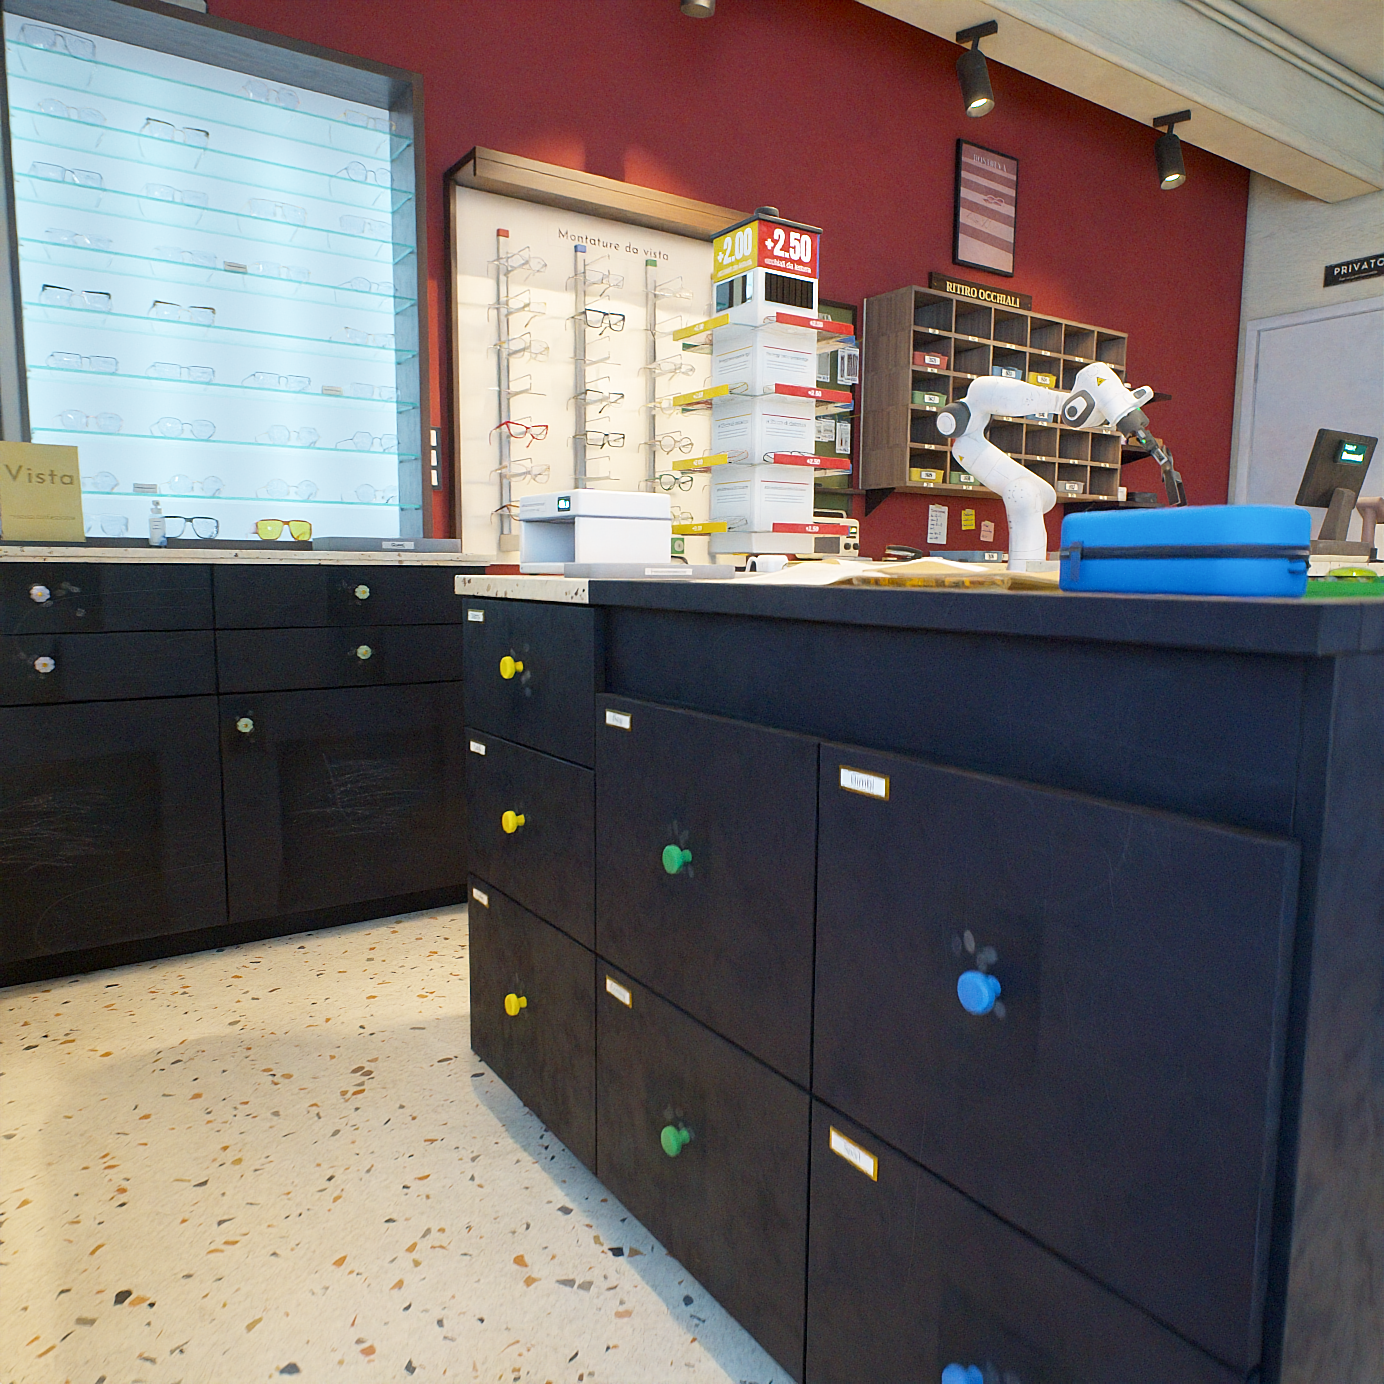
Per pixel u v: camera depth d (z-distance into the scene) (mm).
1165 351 4892
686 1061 1156
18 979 2186
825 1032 952
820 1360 987
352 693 2453
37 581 2075
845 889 917
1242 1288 635
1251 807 631
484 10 2910
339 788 2459
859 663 912
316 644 2395
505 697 1513
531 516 1628
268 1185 1491
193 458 2580
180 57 2476
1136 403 2813
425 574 2523
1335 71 4253
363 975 2255
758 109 3461
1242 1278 634
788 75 3516
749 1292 1080
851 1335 947
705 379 3370
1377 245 4691
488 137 2954
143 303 2485
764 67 3458
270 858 2386
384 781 2519
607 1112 1323
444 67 2864
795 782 966
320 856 2450
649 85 3224
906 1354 887
